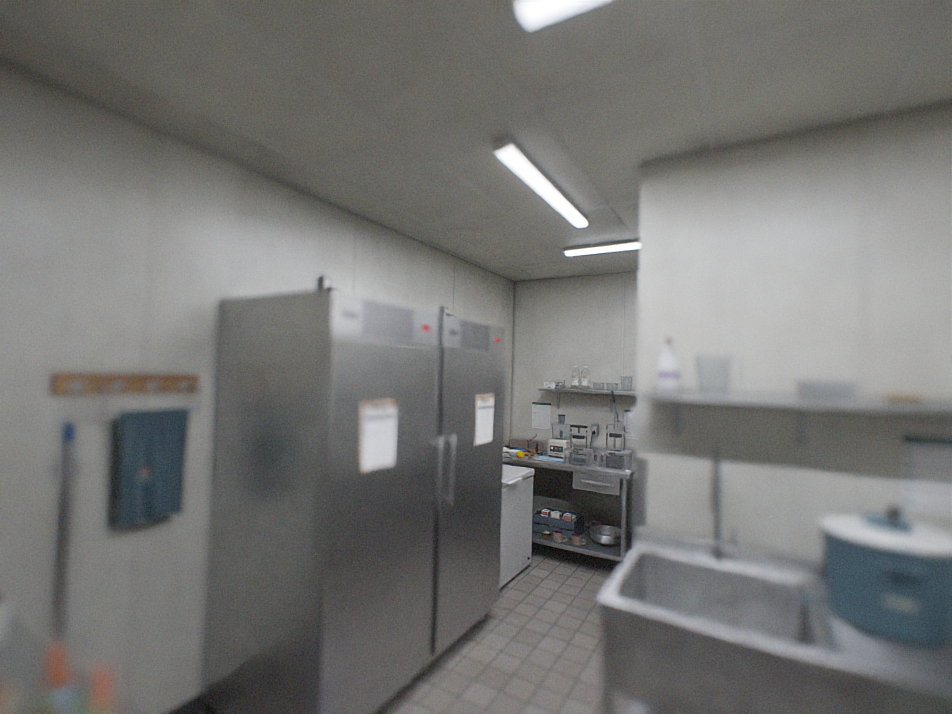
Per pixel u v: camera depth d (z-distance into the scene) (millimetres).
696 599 1984
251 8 1372
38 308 1714
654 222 2252
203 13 1397
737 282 2059
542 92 1740
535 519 4383
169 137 2099
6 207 1638
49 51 1586
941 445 1698
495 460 3112
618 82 1668
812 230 1928
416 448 2368
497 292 4855
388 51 1541
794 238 1958
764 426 1983
